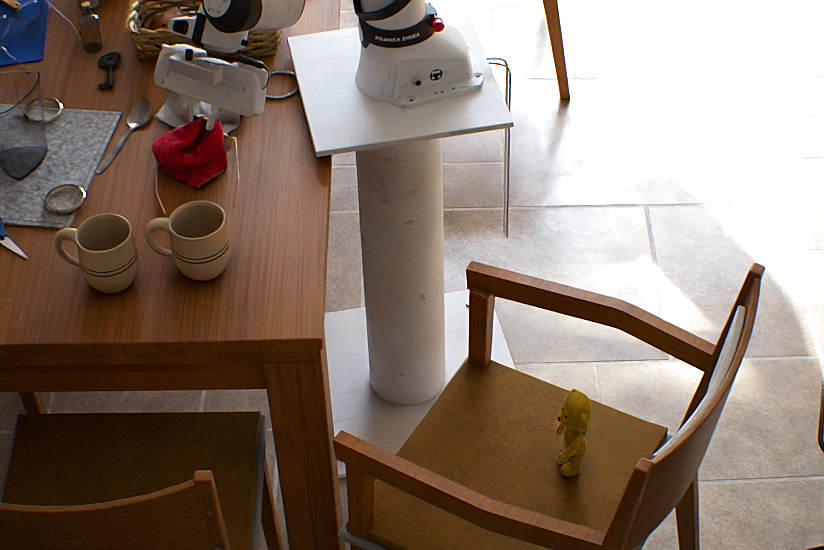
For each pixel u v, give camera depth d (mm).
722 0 4272
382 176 2800
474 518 2220
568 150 3815
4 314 2381
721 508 3032
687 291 3462
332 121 2652
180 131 2586
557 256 3550
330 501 2614
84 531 2028
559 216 3645
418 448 2563
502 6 4260
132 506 1994
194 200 2559
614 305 2471
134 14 2821
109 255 2338
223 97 2546
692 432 2055
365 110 2672
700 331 3375
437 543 2426
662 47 4115
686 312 3416
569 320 3407
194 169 2601
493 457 2546
